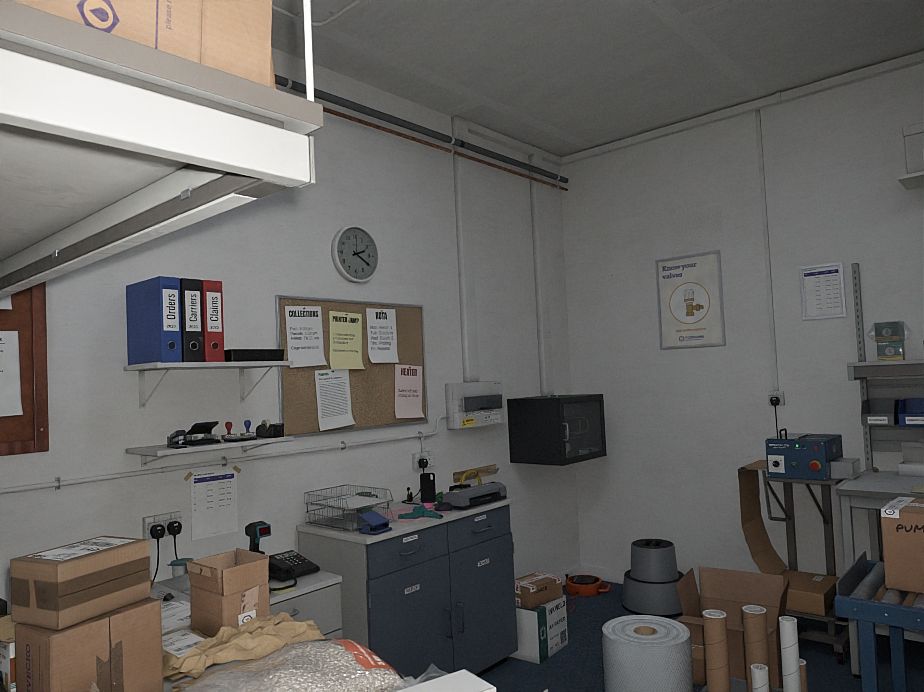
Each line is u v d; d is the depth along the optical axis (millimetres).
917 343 3597
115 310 2605
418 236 3901
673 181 4507
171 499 2723
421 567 3037
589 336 4934
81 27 537
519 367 4562
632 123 4441
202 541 2810
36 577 1163
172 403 2751
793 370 4009
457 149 4149
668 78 3774
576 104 4083
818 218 3919
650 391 4616
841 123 3838
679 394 4479
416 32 3148
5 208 965
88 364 2519
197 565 1677
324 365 3325
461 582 3230
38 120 515
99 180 859
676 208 4492
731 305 4252
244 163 646
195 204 793
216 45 672
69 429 2456
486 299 4339
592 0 2943
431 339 3930
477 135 4360
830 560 3714
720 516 4297
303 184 714
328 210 3419
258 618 1587
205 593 1667
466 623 3239
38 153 753
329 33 3119
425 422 3824
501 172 4547
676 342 4487
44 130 533
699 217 4389
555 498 4788
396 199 3786
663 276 4548
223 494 2891
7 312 2321
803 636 3474
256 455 3003
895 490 3085
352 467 3432
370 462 3523
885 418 3458
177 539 2731
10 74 501
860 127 3775
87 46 540
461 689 1112
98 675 1179
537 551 4586
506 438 4406
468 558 3279
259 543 3008
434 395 3919
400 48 3293
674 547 4218
